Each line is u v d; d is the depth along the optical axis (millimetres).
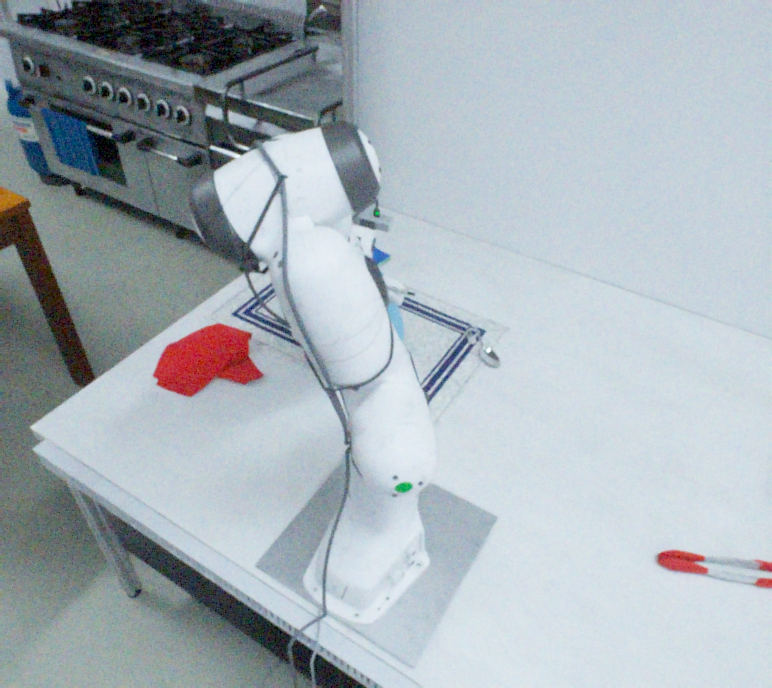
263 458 1224
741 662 963
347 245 672
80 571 1786
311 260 644
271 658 1626
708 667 956
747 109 1295
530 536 1114
